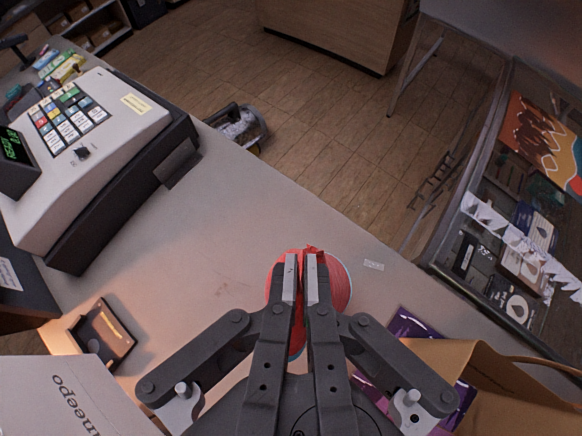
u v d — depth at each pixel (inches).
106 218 19.25
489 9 32.53
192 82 79.60
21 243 13.74
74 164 16.16
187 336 17.95
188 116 21.53
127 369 16.83
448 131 68.80
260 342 3.95
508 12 30.69
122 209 20.32
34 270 19.24
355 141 67.56
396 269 19.45
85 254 19.03
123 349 17.03
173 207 22.11
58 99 20.17
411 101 73.48
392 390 3.83
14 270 16.41
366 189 61.97
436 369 10.14
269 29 87.67
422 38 88.52
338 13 64.89
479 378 12.87
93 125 18.14
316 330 4.34
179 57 86.32
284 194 22.23
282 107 73.00
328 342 4.11
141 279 19.68
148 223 21.59
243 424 2.77
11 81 34.65
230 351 4.73
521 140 24.10
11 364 7.25
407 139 67.66
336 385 3.32
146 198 22.14
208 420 3.03
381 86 76.09
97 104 19.70
